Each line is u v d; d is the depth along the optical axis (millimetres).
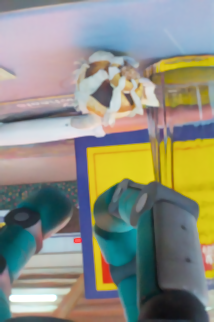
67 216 226
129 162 756
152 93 385
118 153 760
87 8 282
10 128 611
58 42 338
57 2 278
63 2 278
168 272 130
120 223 204
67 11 284
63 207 224
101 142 765
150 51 374
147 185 172
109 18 299
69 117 592
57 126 591
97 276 746
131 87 346
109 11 288
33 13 284
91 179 761
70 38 332
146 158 754
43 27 306
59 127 590
